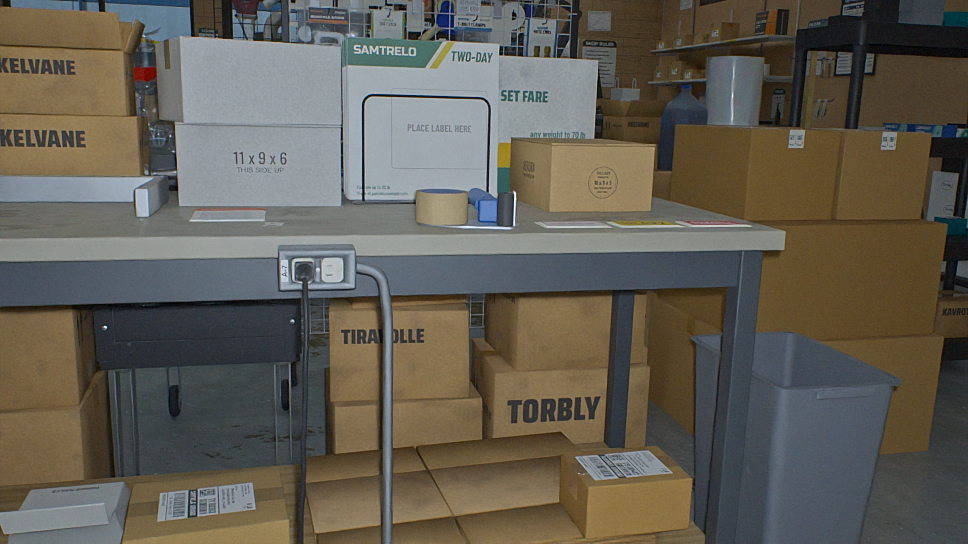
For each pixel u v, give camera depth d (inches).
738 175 91.50
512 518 59.65
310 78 57.57
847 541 63.42
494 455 70.37
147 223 48.09
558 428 79.87
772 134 89.52
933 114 222.35
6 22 54.61
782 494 60.79
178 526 51.06
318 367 122.26
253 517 52.42
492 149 63.31
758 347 72.74
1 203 55.10
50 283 44.14
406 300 75.91
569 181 58.42
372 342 74.76
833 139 91.71
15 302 43.93
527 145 62.83
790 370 73.42
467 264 49.38
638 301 80.07
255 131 56.31
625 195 59.80
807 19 275.07
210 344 71.31
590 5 370.92
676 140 104.79
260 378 116.71
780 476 60.38
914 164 94.64
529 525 58.72
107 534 58.70
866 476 62.22
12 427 67.82
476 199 54.08
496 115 62.97
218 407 105.26
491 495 63.08
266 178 57.09
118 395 71.85
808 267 89.39
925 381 95.46
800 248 88.64
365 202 60.22
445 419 77.34
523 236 48.28
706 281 53.40
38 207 53.65
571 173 58.34
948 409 111.86
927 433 97.09
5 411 67.90
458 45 61.48
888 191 94.56
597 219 55.33
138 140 58.76
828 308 91.16
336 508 60.39
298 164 57.33
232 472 69.29
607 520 57.03
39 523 54.81
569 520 59.59
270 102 56.43
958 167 197.58
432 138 62.10
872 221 93.33
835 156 92.23
